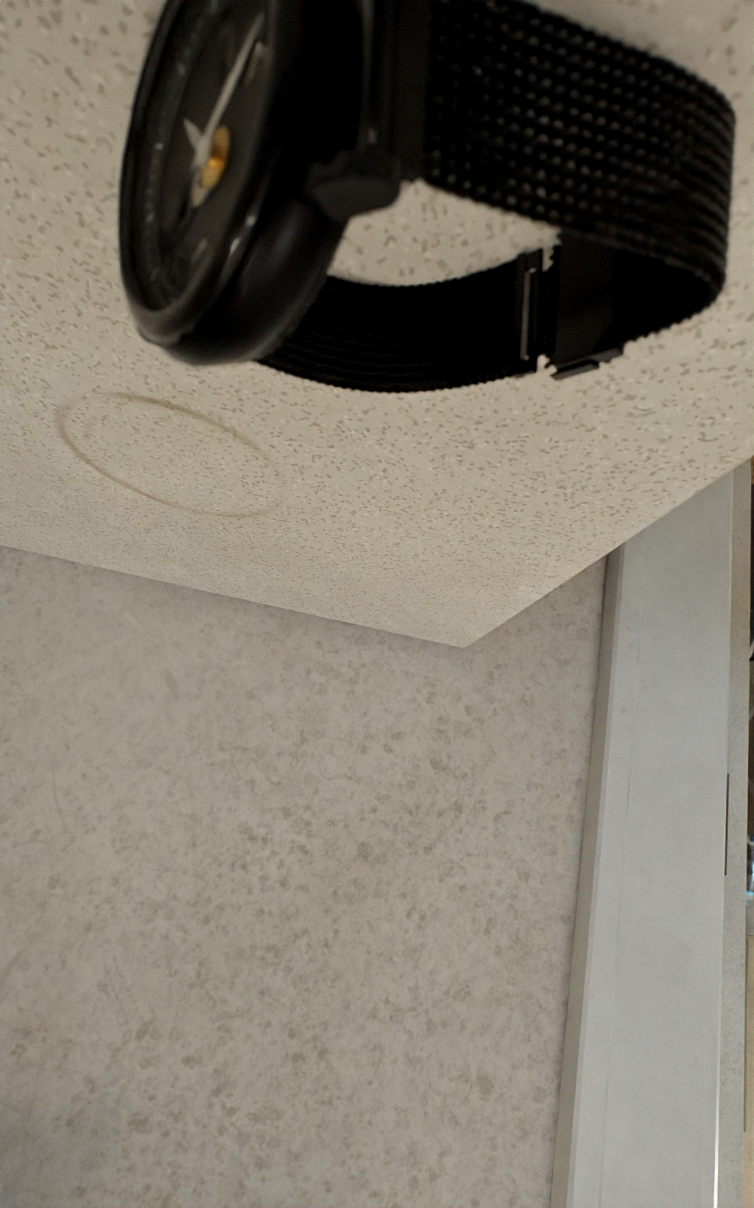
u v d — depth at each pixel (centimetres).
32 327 14.2
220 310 5.9
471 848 34.1
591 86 5.8
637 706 36.2
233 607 35.7
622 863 33.3
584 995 31.3
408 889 33.0
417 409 14.5
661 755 35.7
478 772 35.2
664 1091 31.0
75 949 30.1
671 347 11.1
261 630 35.6
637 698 36.3
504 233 9.6
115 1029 29.4
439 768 35.0
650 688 36.7
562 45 5.7
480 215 9.4
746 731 73.0
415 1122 30.2
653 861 34.0
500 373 10.0
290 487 19.8
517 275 9.8
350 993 31.3
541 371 12.4
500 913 33.4
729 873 68.1
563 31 5.8
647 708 36.3
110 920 30.6
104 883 31.0
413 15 5.1
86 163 9.8
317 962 31.5
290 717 34.5
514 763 35.7
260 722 34.2
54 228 11.2
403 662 36.3
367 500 19.6
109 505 24.4
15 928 29.9
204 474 20.1
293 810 33.3
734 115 6.7
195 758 33.2
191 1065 29.5
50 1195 27.4
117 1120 28.5
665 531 39.7
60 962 29.8
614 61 5.9
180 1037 29.7
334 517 21.4
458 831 34.2
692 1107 31.0
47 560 34.9
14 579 34.4
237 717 34.1
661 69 6.1
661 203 6.2
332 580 28.2
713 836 34.9
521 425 14.3
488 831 34.4
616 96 5.9
